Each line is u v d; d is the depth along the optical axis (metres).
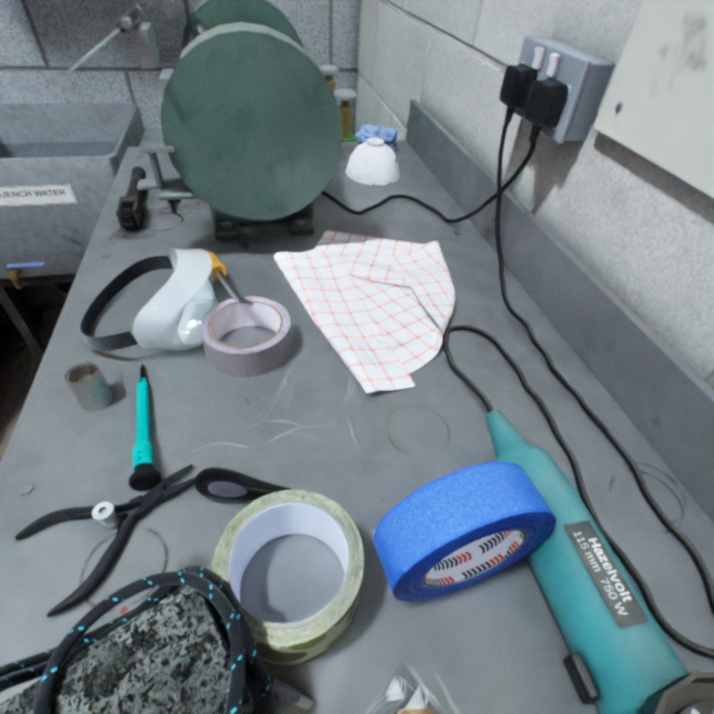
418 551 0.275
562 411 0.496
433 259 0.690
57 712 0.227
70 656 0.292
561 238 0.612
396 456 0.444
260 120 0.549
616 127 0.482
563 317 0.583
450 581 0.336
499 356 0.556
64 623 0.327
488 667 0.321
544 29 0.597
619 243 0.514
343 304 0.610
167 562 0.361
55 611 0.325
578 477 0.430
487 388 0.516
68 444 0.435
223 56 0.499
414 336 0.573
